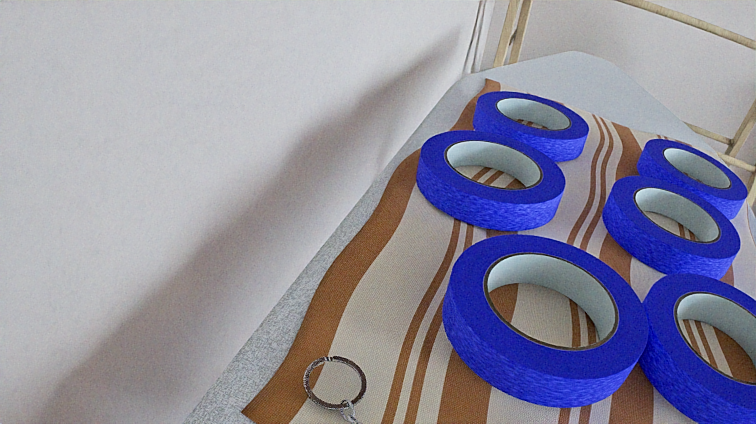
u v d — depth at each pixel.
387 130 0.738
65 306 0.237
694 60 1.296
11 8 0.158
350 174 0.636
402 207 0.383
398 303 0.301
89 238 0.242
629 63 1.377
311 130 0.476
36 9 0.169
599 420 0.247
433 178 0.382
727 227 0.383
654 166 0.463
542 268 0.321
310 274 0.313
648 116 0.658
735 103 1.304
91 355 0.267
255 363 0.253
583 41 1.396
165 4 0.240
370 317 0.288
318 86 0.458
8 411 0.211
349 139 0.589
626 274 0.353
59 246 0.223
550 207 0.376
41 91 0.186
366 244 0.342
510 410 0.247
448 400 0.249
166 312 0.334
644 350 0.278
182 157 0.300
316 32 0.416
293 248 0.529
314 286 0.305
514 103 0.546
